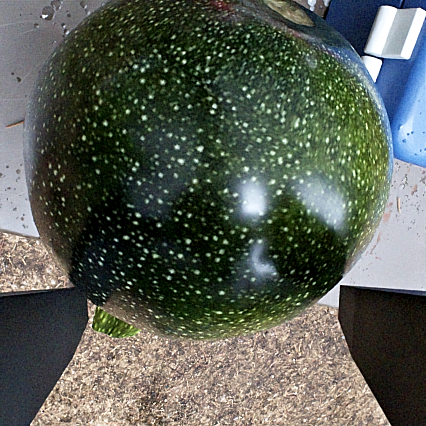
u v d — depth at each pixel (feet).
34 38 0.724
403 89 0.679
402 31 0.678
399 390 0.305
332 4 0.869
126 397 4.949
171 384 5.120
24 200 0.797
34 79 0.743
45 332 0.340
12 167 0.773
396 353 0.307
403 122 0.681
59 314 0.360
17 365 0.307
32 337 0.323
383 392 0.328
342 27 0.831
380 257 1.163
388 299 0.315
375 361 0.338
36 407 0.331
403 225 1.158
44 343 0.339
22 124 0.757
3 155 0.761
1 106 0.737
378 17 0.704
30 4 0.708
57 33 0.734
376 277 1.180
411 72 0.673
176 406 5.247
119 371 4.811
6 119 0.746
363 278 1.164
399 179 1.104
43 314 0.337
